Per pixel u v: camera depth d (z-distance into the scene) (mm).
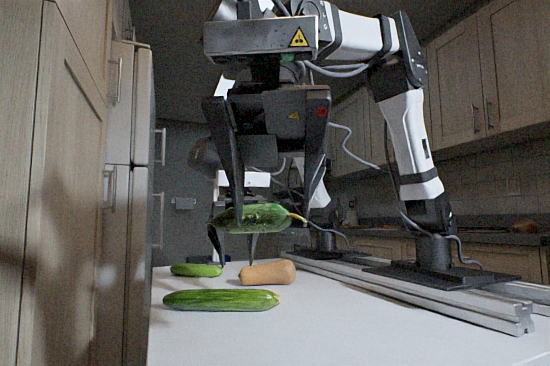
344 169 2764
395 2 1938
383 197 2717
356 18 421
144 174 1088
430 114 1884
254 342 352
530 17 1382
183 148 4115
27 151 498
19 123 497
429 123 1886
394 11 2022
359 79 2995
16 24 509
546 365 312
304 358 310
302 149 320
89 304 891
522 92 1405
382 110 533
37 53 517
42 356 522
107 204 1031
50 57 526
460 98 1700
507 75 1469
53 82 538
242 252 4305
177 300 473
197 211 4106
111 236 1026
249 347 339
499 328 373
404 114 504
